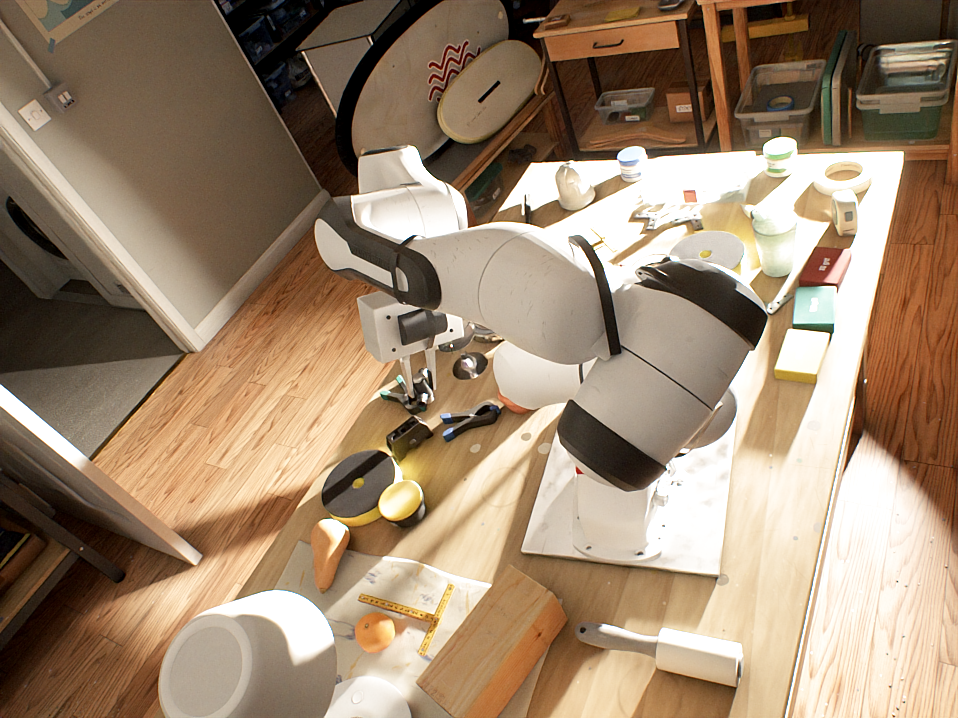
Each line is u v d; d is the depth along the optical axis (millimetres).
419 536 1268
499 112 3333
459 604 1151
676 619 1027
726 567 1056
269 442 2888
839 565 1860
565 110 3142
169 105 3250
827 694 1670
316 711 826
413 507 1250
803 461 1134
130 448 3151
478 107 3294
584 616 1073
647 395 603
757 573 1036
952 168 2622
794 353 1251
